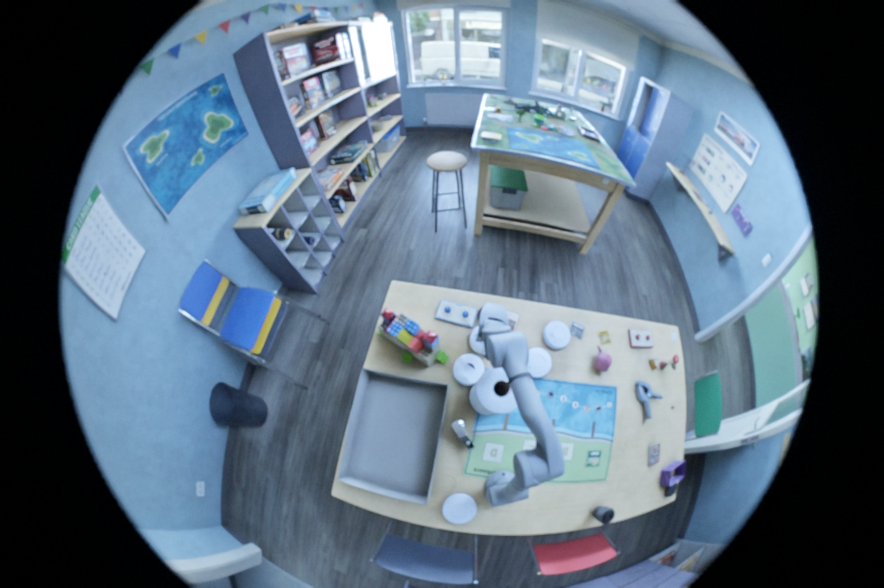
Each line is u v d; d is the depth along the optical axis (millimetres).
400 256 2021
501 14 1397
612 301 1694
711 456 655
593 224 1662
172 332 772
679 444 506
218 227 1063
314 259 1755
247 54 520
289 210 1548
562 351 797
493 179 1782
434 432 690
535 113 1745
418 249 2049
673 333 769
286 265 1515
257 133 1106
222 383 1088
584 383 726
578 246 2003
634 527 708
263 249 1371
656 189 2106
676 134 1298
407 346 716
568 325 846
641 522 711
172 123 386
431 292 952
